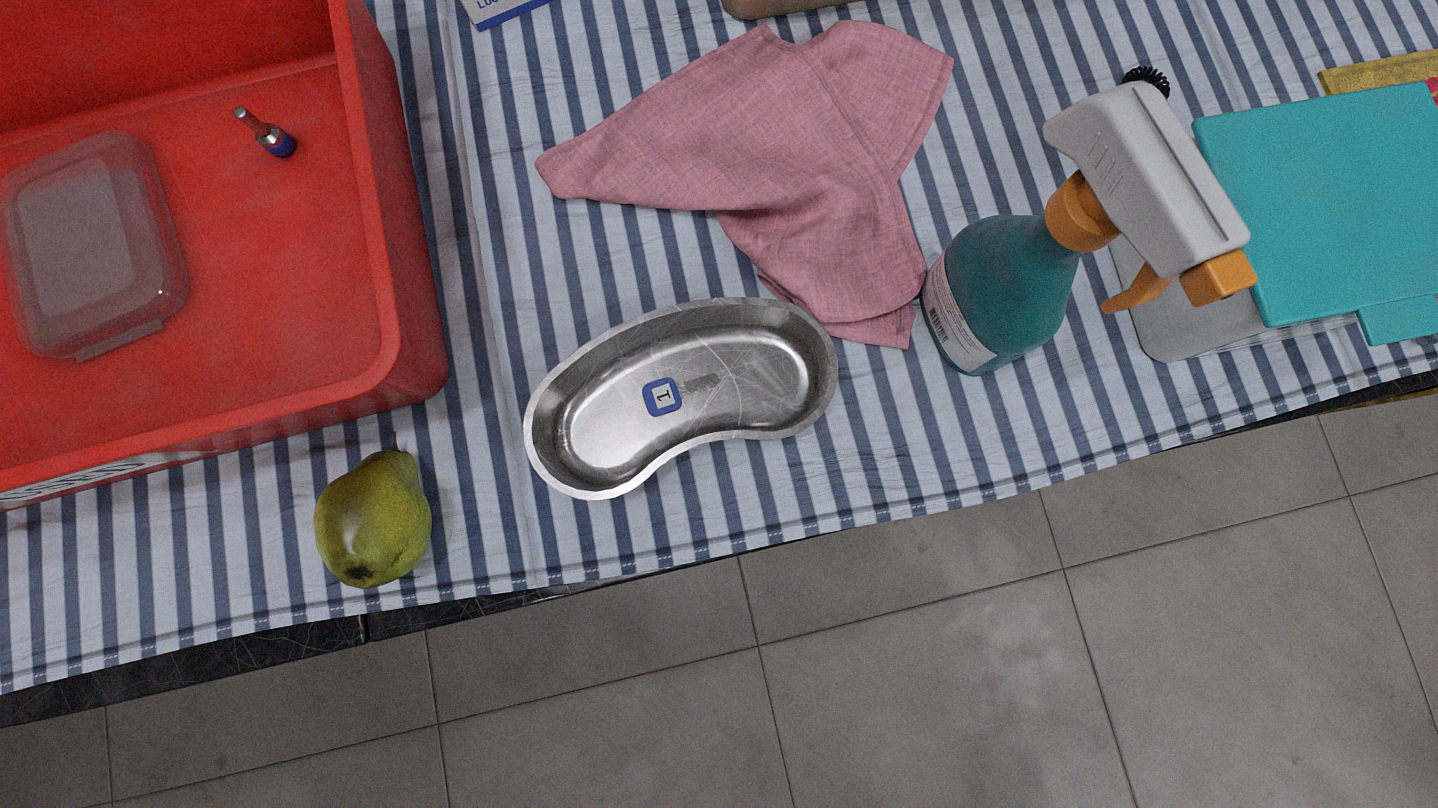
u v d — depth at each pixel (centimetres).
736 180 43.7
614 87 48.3
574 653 119.9
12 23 39.6
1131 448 43.4
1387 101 36.0
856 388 44.0
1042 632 121.1
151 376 43.5
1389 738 117.8
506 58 48.7
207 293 44.7
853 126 46.3
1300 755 117.2
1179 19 49.8
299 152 46.8
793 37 49.2
